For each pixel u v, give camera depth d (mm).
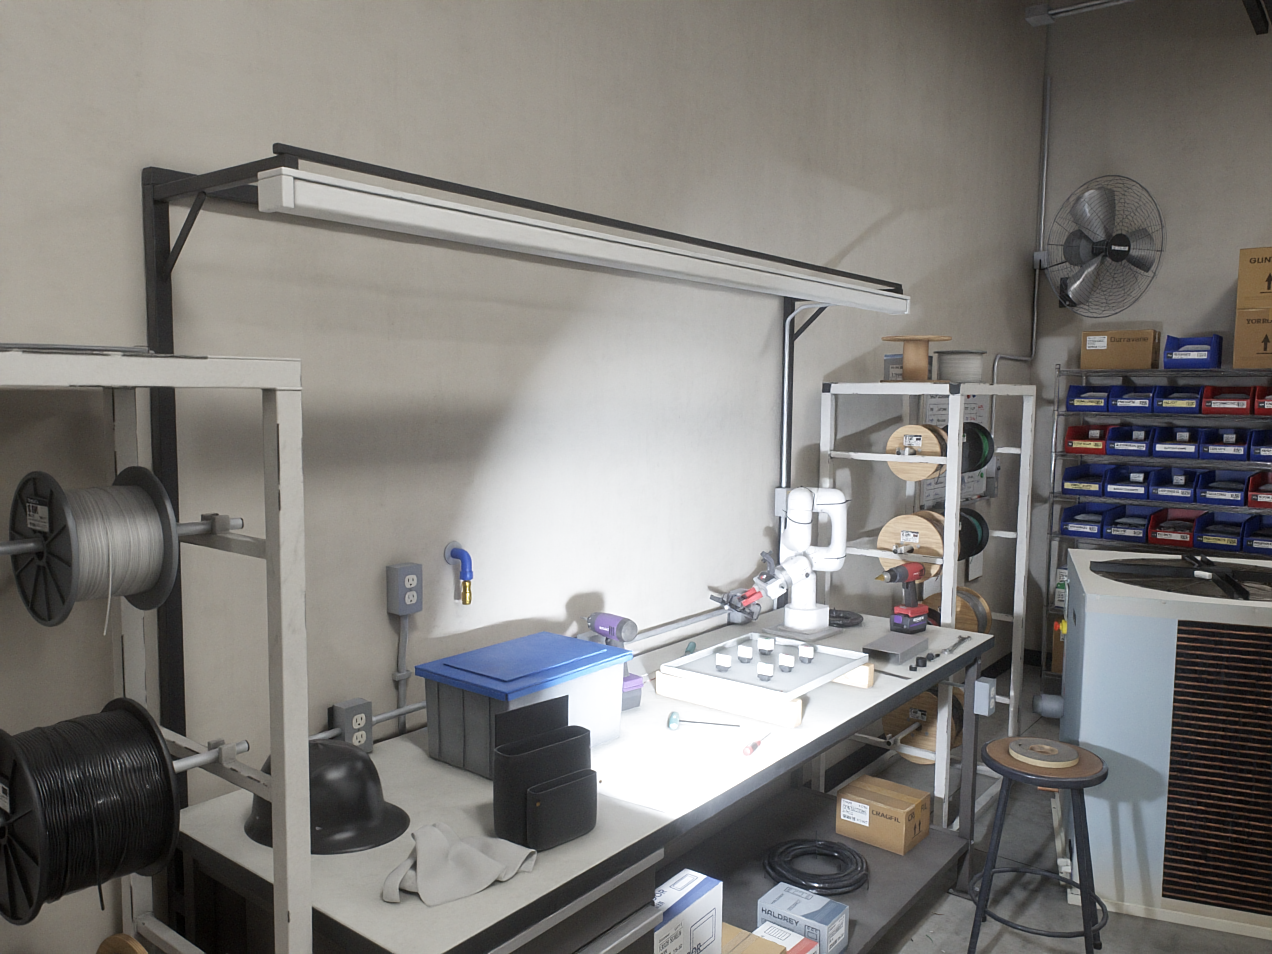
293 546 1408
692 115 3110
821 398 3917
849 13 3895
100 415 1757
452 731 2081
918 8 4408
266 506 1407
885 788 3358
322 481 2127
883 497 4450
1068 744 2991
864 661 2692
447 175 2345
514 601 2617
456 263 2385
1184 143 5472
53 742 1333
